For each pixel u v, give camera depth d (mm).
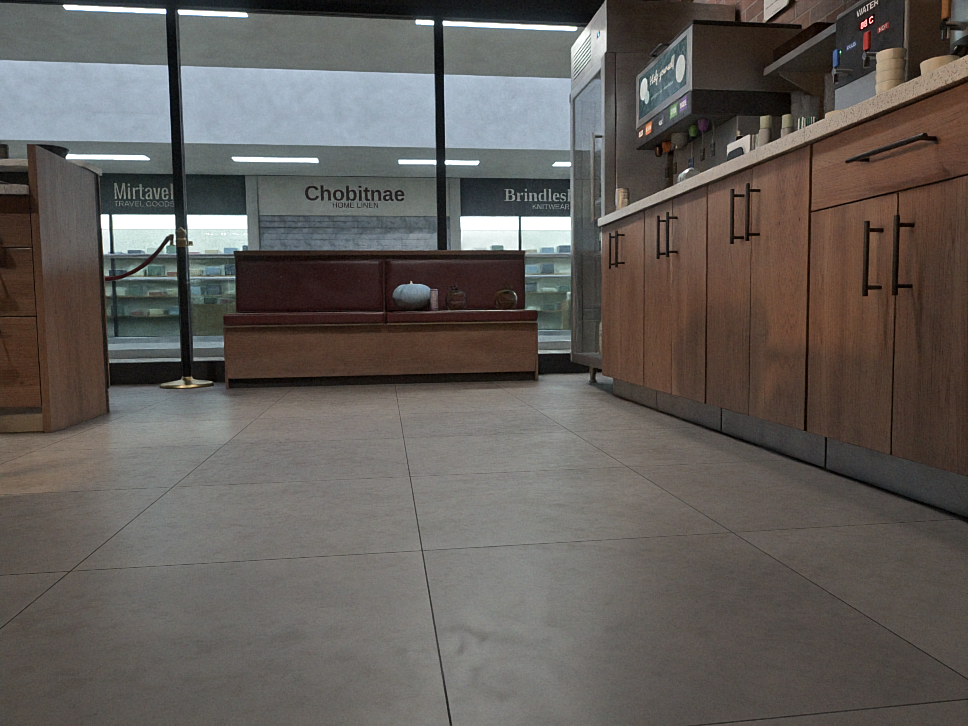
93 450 2326
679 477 1841
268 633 969
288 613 1033
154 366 4647
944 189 1419
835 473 1862
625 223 3276
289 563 1241
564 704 784
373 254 4667
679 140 3405
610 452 2179
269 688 826
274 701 798
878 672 843
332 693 813
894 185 1557
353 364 4335
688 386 2637
